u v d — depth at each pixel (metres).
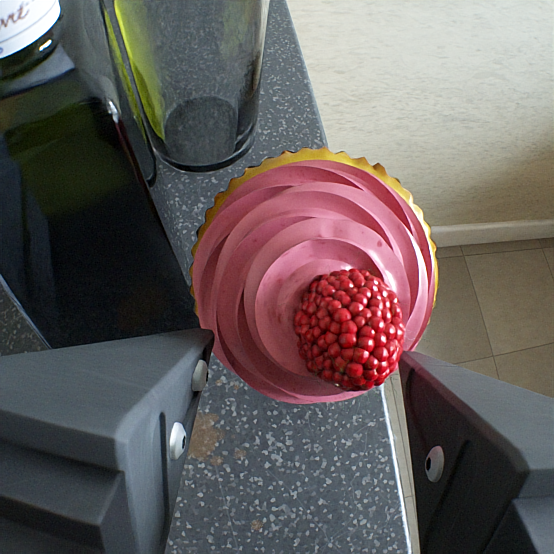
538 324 1.200
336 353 0.074
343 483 0.168
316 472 0.170
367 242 0.091
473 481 0.053
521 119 0.854
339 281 0.081
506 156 0.966
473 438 0.056
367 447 0.175
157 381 0.059
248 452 0.172
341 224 0.091
